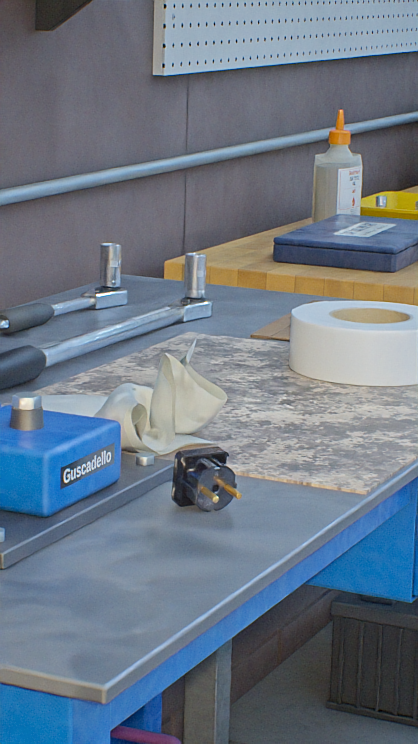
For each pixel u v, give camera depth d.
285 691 2.798
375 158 3.243
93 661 1.046
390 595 1.652
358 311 1.838
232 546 1.259
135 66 2.376
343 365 1.738
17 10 2.097
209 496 1.315
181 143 2.526
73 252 2.284
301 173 2.937
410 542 1.634
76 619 1.112
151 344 1.907
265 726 2.668
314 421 1.598
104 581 1.181
